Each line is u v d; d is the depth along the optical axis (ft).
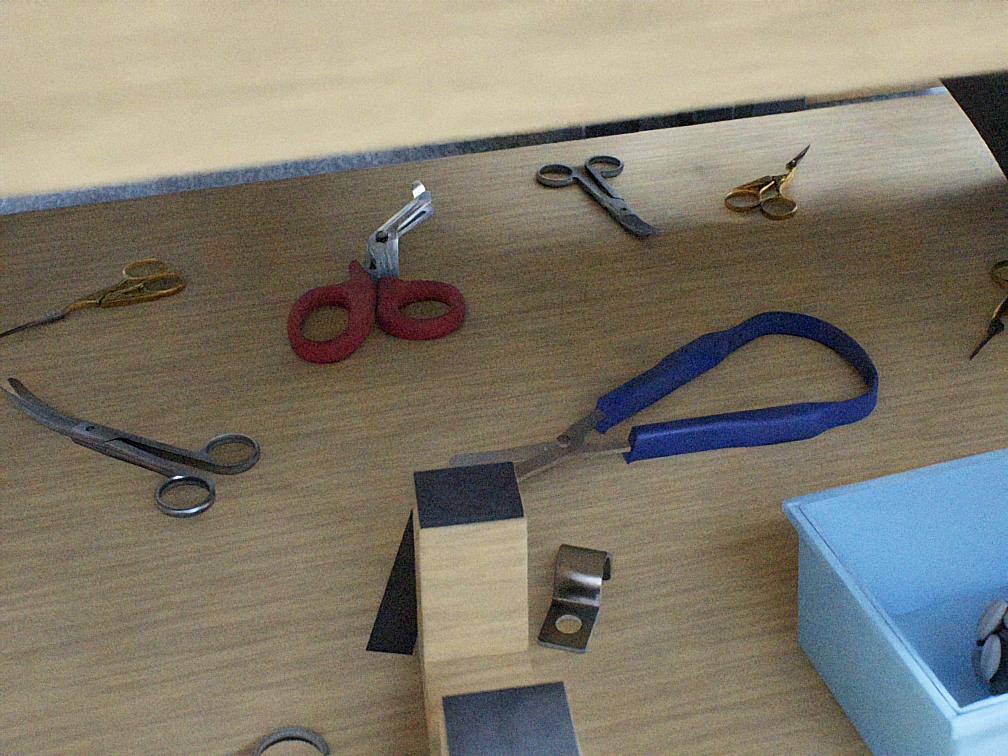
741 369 2.419
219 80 0.825
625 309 2.606
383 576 1.979
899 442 2.224
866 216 2.911
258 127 0.840
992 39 0.942
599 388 2.379
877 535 1.824
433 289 2.634
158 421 2.327
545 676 1.804
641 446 2.175
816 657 1.785
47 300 2.690
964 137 3.247
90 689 1.804
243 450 2.250
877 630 1.584
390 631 1.878
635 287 2.676
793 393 2.351
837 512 1.793
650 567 1.981
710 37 0.892
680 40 0.888
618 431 2.269
